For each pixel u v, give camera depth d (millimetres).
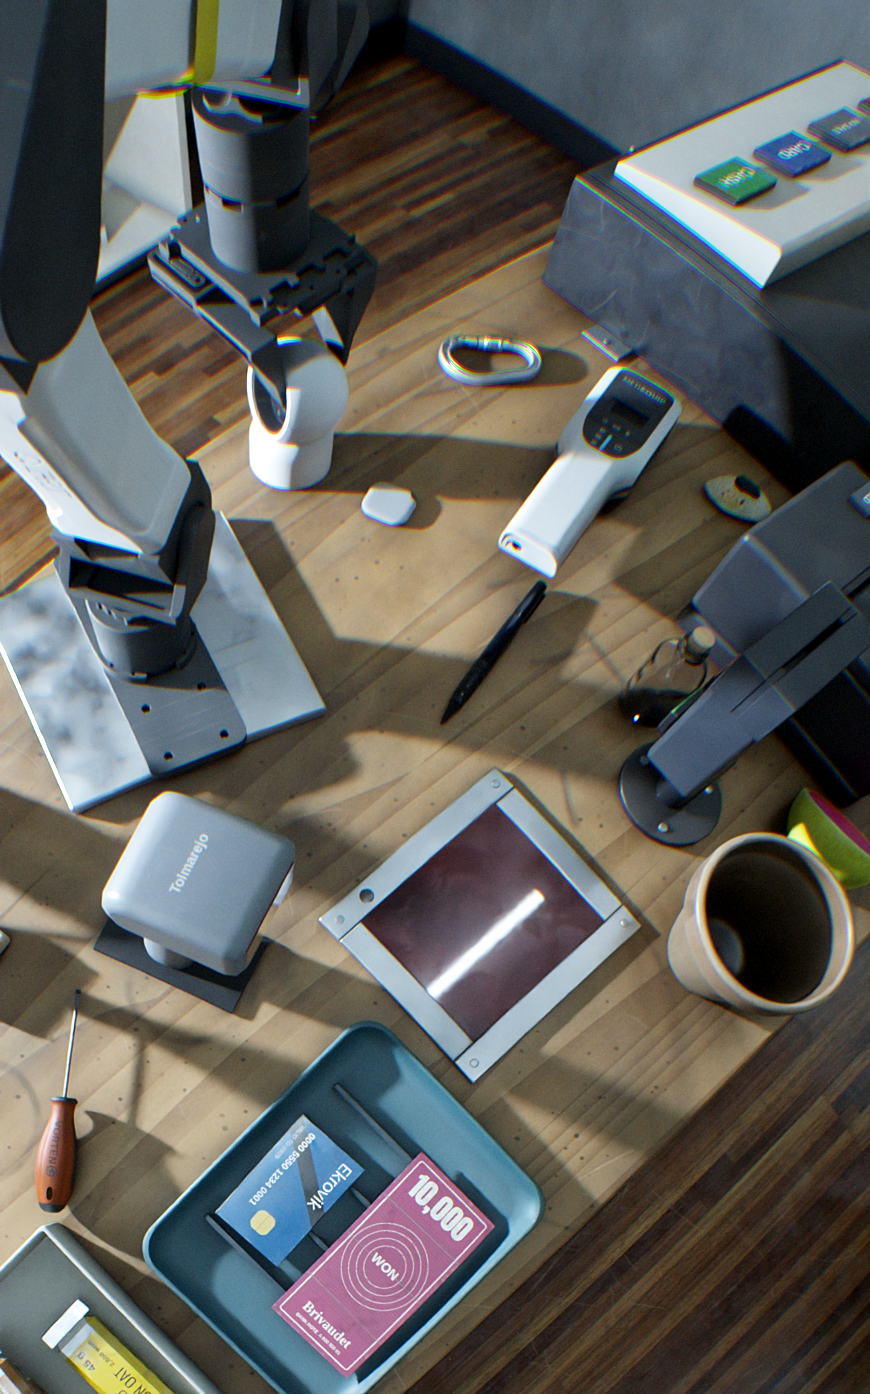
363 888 541
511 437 484
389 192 1162
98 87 124
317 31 174
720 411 457
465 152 1128
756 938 521
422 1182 561
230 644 510
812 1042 1449
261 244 296
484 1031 553
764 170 320
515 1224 568
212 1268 581
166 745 514
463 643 515
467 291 459
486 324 465
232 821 363
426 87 1087
